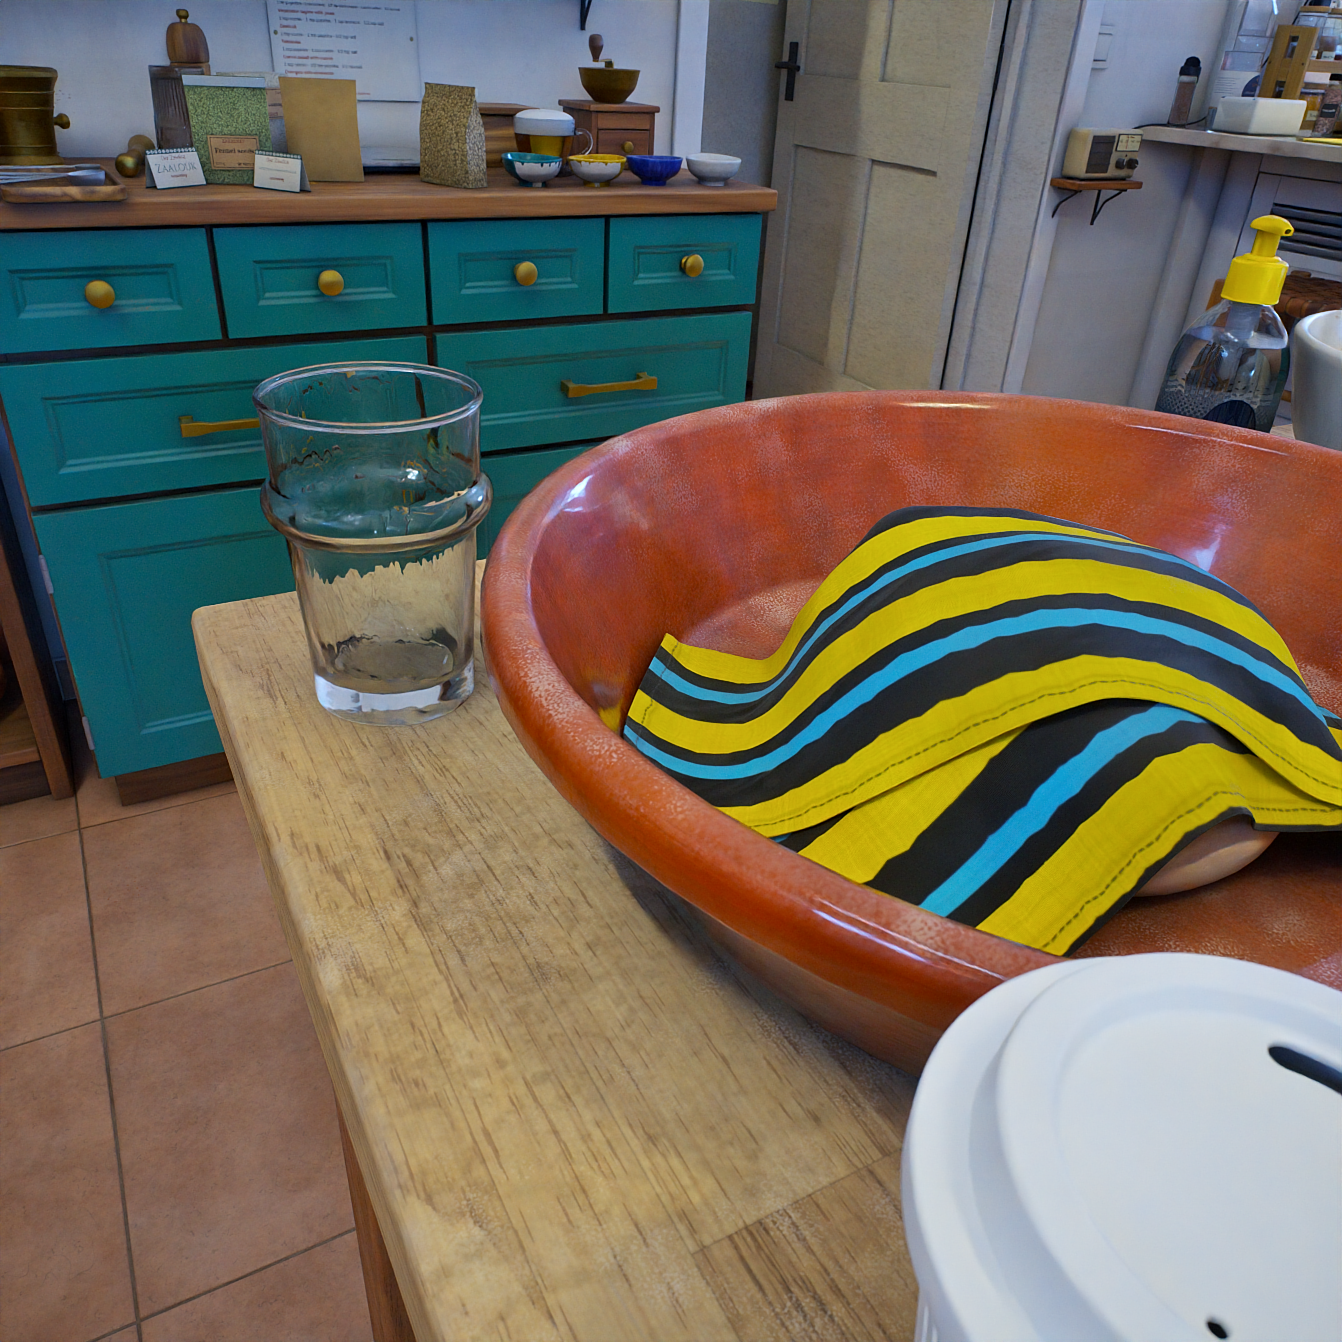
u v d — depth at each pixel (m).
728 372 1.761
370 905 0.325
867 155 2.886
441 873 0.339
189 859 1.577
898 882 0.314
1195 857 0.305
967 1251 0.129
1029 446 0.508
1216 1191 0.131
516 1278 0.230
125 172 1.391
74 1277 1.051
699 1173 0.253
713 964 0.311
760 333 3.538
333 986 0.298
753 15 3.178
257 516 1.503
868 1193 0.251
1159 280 2.815
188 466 1.428
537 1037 0.285
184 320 1.345
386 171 1.563
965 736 0.311
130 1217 1.106
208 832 1.631
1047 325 2.699
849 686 0.346
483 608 0.310
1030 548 0.352
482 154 1.468
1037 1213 0.123
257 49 1.614
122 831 1.624
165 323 1.336
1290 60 2.451
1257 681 0.325
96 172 1.239
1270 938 0.313
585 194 1.497
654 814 0.227
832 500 0.499
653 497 0.439
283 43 1.621
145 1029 1.311
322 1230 1.104
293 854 0.343
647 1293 0.229
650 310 1.665
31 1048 1.279
